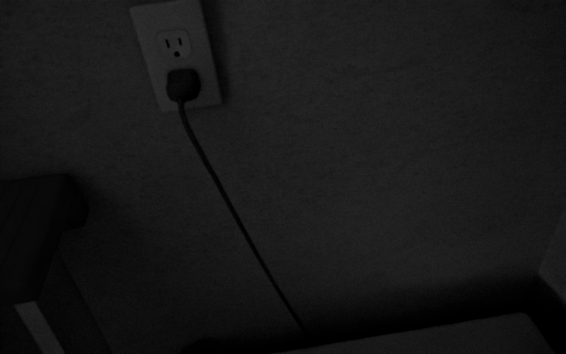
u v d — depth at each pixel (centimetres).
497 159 58.2
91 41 42.0
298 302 72.7
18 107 45.2
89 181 52.2
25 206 45.8
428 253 68.8
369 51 46.3
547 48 48.7
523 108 53.5
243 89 47.1
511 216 65.8
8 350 70.7
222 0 41.2
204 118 48.8
